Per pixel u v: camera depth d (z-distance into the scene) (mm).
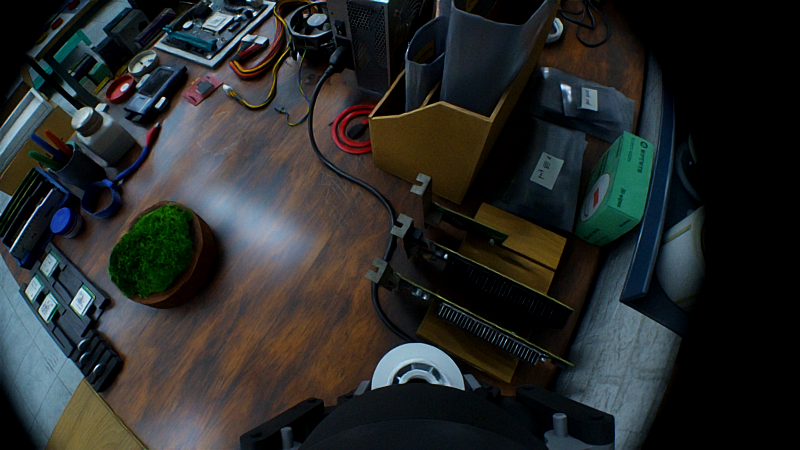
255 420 340
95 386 370
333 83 495
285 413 146
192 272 377
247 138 483
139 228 379
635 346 223
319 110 480
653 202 144
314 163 447
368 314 361
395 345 345
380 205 407
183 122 522
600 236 325
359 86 474
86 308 413
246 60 552
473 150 293
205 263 398
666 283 130
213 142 493
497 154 406
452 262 294
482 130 265
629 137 305
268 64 524
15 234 467
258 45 549
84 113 450
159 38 1711
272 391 348
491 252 339
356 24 375
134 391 372
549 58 450
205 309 396
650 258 127
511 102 335
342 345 354
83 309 411
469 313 267
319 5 491
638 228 307
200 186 466
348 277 380
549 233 336
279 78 520
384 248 386
